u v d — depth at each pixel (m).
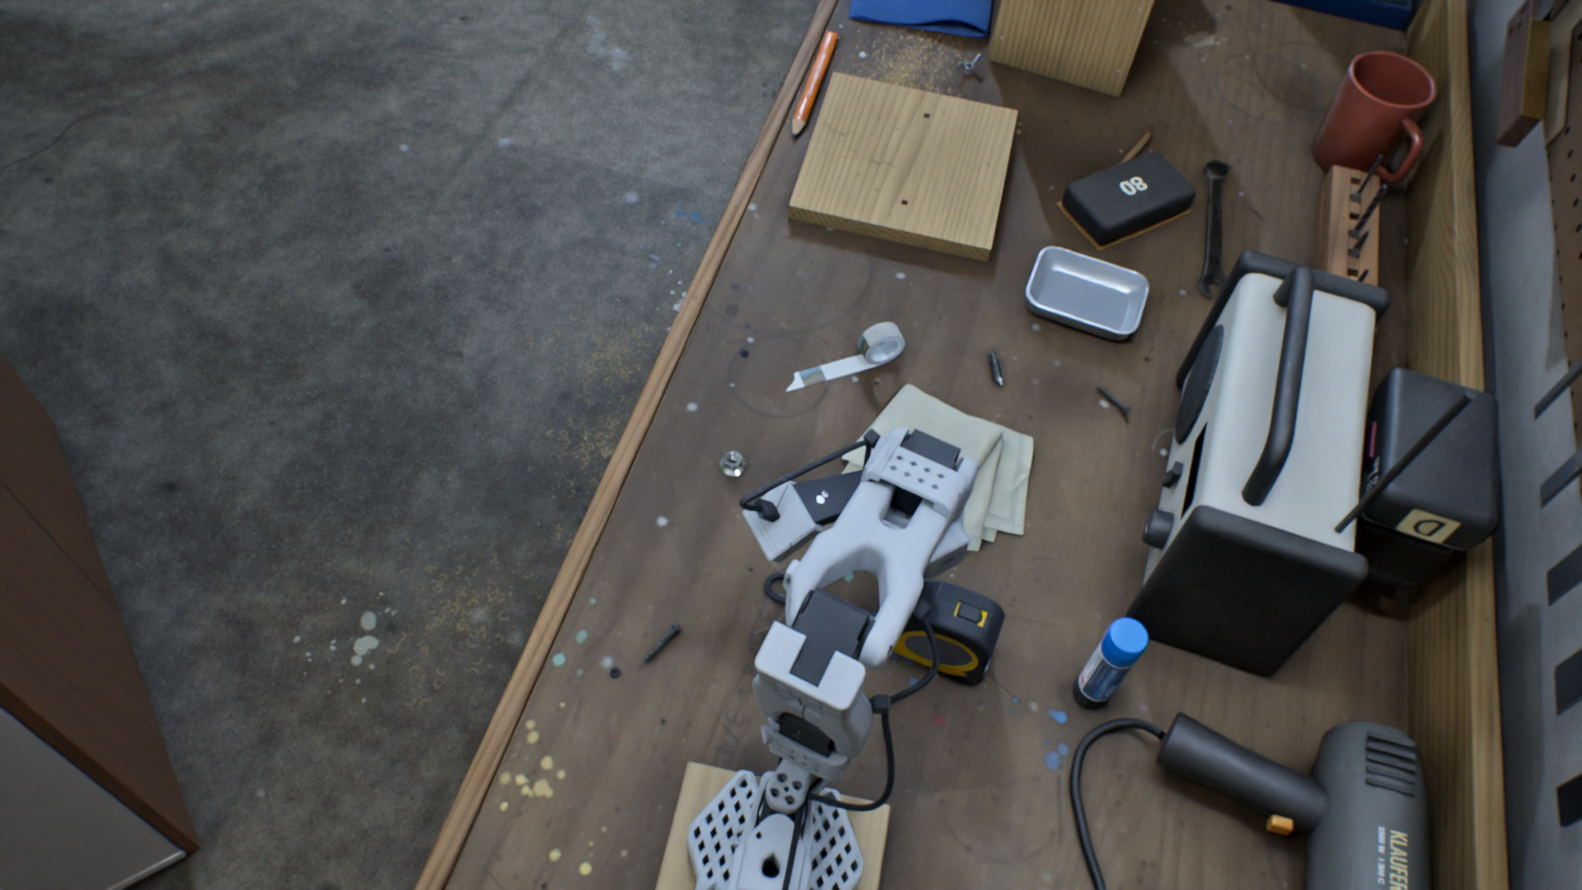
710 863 0.736
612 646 0.848
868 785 0.804
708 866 0.735
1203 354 0.924
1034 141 1.169
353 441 2.013
